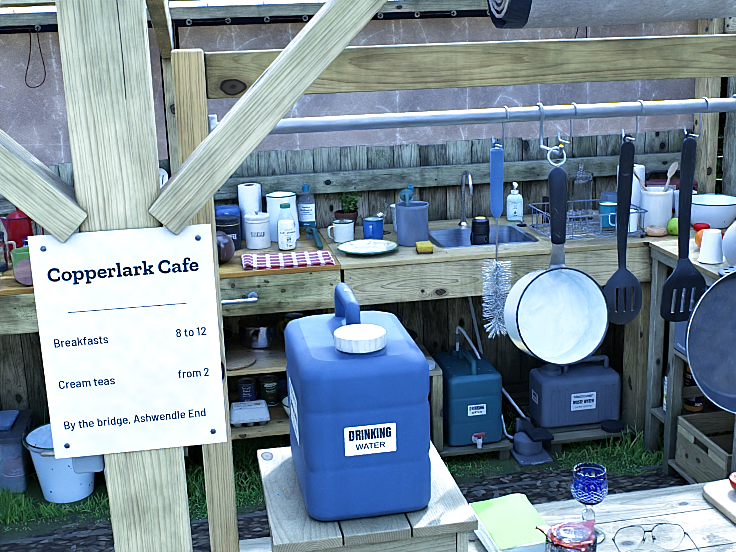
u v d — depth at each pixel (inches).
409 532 55.86
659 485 149.05
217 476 59.42
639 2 43.42
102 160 44.26
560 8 42.86
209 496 59.65
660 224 158.63
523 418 162.33
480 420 157.78
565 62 58.04
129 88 43.70
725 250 132.61
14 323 136.73
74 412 46.79
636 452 159.37
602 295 58.16
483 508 73.24
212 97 54.81
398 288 146.06
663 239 152.64
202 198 45.08
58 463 146.31
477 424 157.79
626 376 163.59
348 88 56.07
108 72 43.37
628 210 63.50
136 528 48.94
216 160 44.77
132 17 42.99
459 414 156.73
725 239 132.82
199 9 150.38
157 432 47.80
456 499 58.94
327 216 168.14
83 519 144.23
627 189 63.01
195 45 158.48
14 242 145.95
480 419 157.68
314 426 54.92
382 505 56.75
